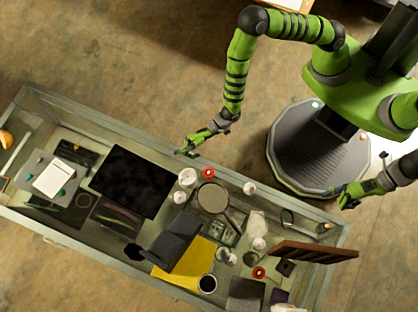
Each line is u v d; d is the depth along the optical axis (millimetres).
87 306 2466
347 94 1804
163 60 2995
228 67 1505
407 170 1157
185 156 1655
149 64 2978
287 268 1881
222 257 1831
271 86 2980
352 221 2714
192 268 1647
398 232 2709
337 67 1731
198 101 2912
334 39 1627
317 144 2582
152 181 1738
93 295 2487
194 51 3031
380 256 2655
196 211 2168
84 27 3040
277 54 3063
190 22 3105
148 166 1757
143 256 1570
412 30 1489
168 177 1747
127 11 3103
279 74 3013
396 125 1739
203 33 3082
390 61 1678
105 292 2496
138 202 1708
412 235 2708
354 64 1852
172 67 2981
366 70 1838
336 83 1797
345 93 1805
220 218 2164
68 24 3040
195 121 2865
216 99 2924
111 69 2949
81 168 1970
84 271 2525
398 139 1790
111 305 2475
